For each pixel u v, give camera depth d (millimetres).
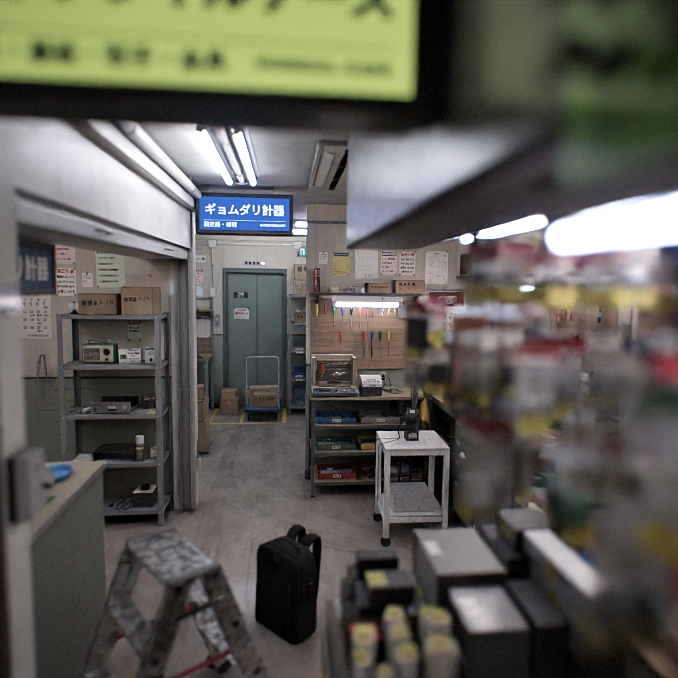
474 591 1445
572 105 469
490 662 1287
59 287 3973
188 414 4127
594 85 425
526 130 572
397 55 827
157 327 3783
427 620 1346
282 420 6948
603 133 423
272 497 4460
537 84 547
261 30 803
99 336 4037
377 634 1374
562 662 1298
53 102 801
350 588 1681
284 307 7529
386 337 4833
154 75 793
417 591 1660
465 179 758
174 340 4068
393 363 4862
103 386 4074
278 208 3876
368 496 4506
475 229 1390
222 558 3467
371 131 933
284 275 7488
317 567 2805
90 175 1958
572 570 1333
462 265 4769
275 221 3883
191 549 2084
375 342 4827
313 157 2945
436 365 1423
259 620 2807
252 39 803
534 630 1307
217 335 7481
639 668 1213
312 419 4409
